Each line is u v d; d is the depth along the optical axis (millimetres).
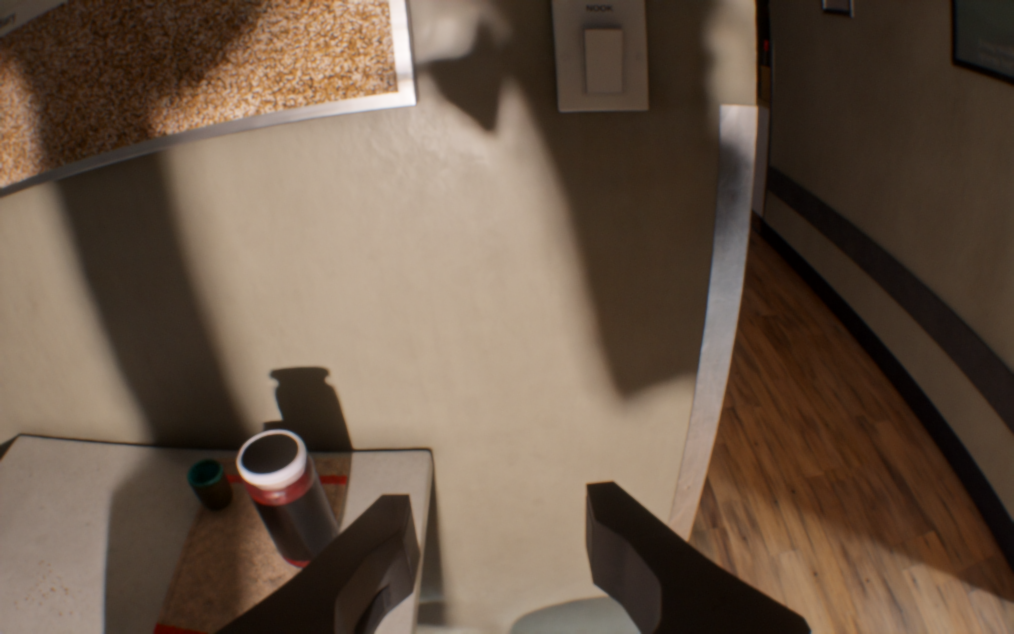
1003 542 1007
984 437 1197
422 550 595
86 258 593
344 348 653
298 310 628
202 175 546
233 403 700
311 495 518
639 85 493
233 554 567
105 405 714
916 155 1497
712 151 531
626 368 663
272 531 522
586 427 708
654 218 569
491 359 658
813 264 2429
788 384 1878
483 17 472
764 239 2978
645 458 737
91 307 629
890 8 1405
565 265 598
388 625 494
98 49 445
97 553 551
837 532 1282
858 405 1717
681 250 586
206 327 641
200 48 457
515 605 926
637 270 599
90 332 649
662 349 649
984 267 1205
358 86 485
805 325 2197
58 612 458
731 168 537
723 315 624
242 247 589
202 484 595
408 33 462
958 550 1081
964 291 1320
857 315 2046
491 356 656
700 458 738
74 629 443
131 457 716
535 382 673
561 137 530
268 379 678
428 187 557
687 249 586
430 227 578
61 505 618
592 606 932
